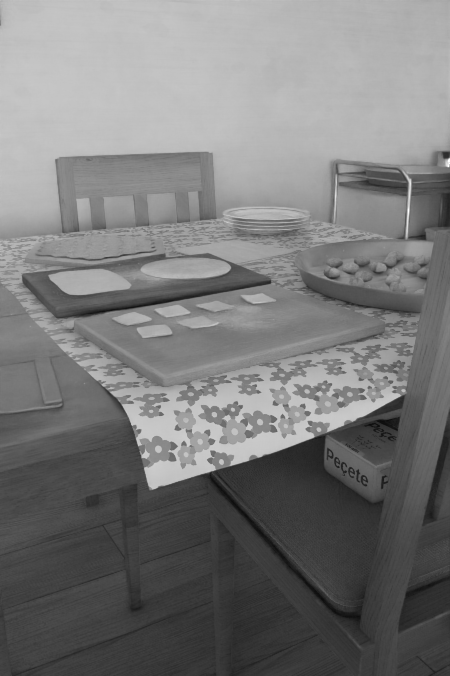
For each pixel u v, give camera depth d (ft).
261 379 2.142
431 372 2.015
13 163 6.546
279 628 4.452
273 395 2.085
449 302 1.923
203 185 5.444
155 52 6.925
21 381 2.134
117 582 4.902
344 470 3.263
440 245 1.904
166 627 4.466
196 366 2.128
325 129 8.226
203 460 1.920
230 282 3.140
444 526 2.450
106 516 5.711
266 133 7.838
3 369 2.234
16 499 2.037
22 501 2.049
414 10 8.382
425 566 2.761
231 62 7.372
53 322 2.752
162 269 3.316
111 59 6.725
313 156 8.251
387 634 2.521
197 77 7.228
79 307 2.819
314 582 2.728
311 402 2.093
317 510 3.118
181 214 5.435
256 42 7.450
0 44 6.182
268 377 2.157
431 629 2.637
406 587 2.454
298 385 2.138
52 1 6.296
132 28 6.739
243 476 3.436
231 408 2.014
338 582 2.663
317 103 8.065
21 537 5.423
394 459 2.238
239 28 7.304
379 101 8.510
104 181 5.108
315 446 3.731
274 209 4.994
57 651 4.258
